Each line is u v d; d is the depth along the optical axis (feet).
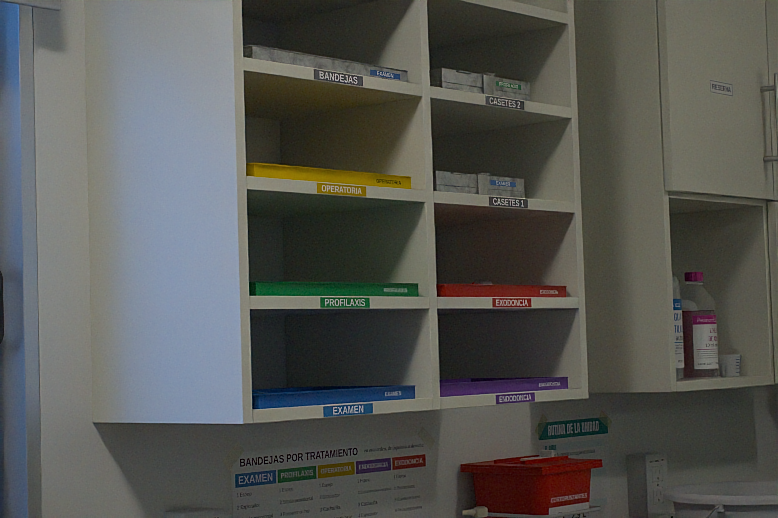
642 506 9.708
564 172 8.010
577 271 7.945
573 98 8.008
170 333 6.530
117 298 6.758
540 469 8.258
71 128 6.864
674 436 10.208
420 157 7.152
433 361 7.095
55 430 6.708
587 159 8.892
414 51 7.189
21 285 6.643
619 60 8.767
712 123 8.870
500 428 8.906
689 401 10.365
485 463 8.599
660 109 8.596
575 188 7.973
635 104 8.693
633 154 8.694
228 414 6.291
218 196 6.358
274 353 7.629
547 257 8.067
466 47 8.443
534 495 8.321
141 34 6.693
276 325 7.650
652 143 8.616
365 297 6.795
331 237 7.502
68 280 6.804
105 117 6.838
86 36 6.936
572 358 7.953
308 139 7.616
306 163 7.621
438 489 8.487
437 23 7.899
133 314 6.686
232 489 7.412
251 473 7.505
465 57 8.446
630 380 8.674
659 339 8.560
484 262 8.332
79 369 6.818
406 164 7.206
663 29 8.593
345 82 6.782
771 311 9.347
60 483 6.710
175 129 6.538
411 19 7.205
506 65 8.266
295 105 7.299
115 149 6.789
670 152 8.547
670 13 8.618
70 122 6.863
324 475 7.861
